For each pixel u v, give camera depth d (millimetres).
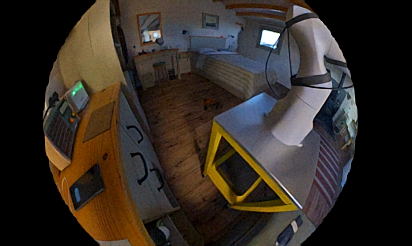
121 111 394
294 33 118
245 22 2524
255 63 1905
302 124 193
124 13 923
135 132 523
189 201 706
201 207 671
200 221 586
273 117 280
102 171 148
